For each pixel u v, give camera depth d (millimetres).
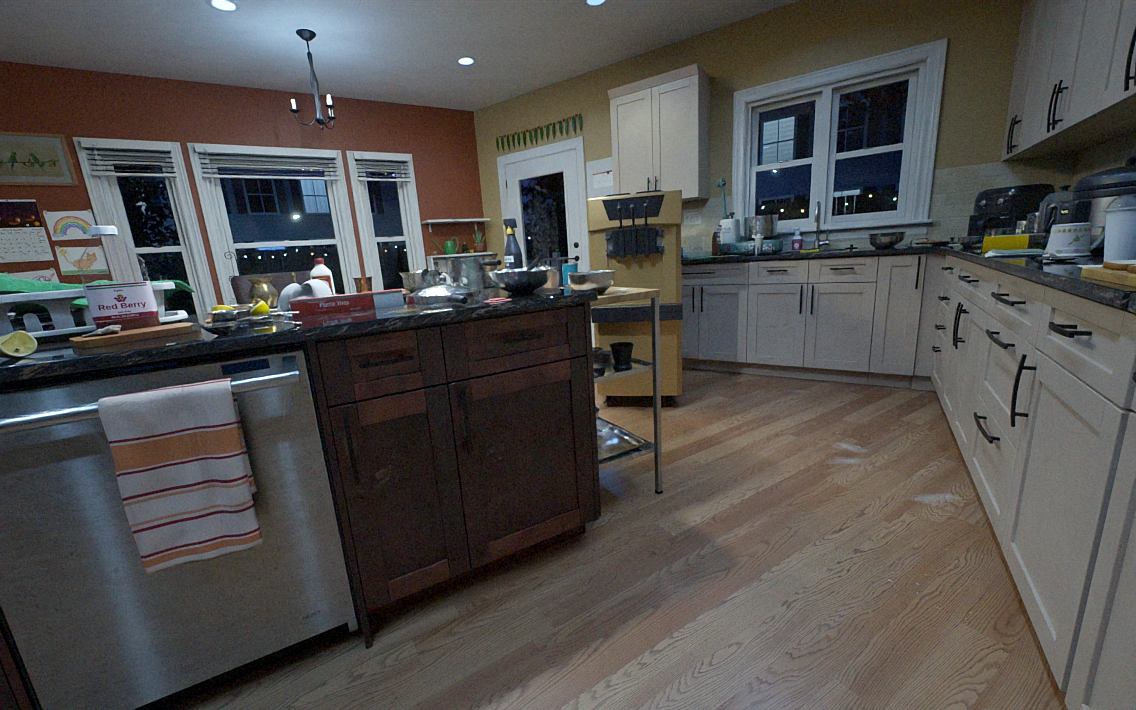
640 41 3654
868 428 2360
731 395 3010
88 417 826
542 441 1404
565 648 1185
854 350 2955
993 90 2746
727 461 2119
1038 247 1786
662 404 2936
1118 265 840
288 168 4309
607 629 1234
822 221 3420
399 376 1152
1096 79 1638
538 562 1522
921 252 2629
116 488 914
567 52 3758
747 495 1827
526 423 1366
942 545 1462
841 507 1702
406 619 1320
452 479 1269
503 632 1249
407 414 1178
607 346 2795
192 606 1012
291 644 1129
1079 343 936
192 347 917
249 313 1096
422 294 1400
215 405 902
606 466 1744
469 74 4061
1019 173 2756
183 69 3559
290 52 3410
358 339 1091
